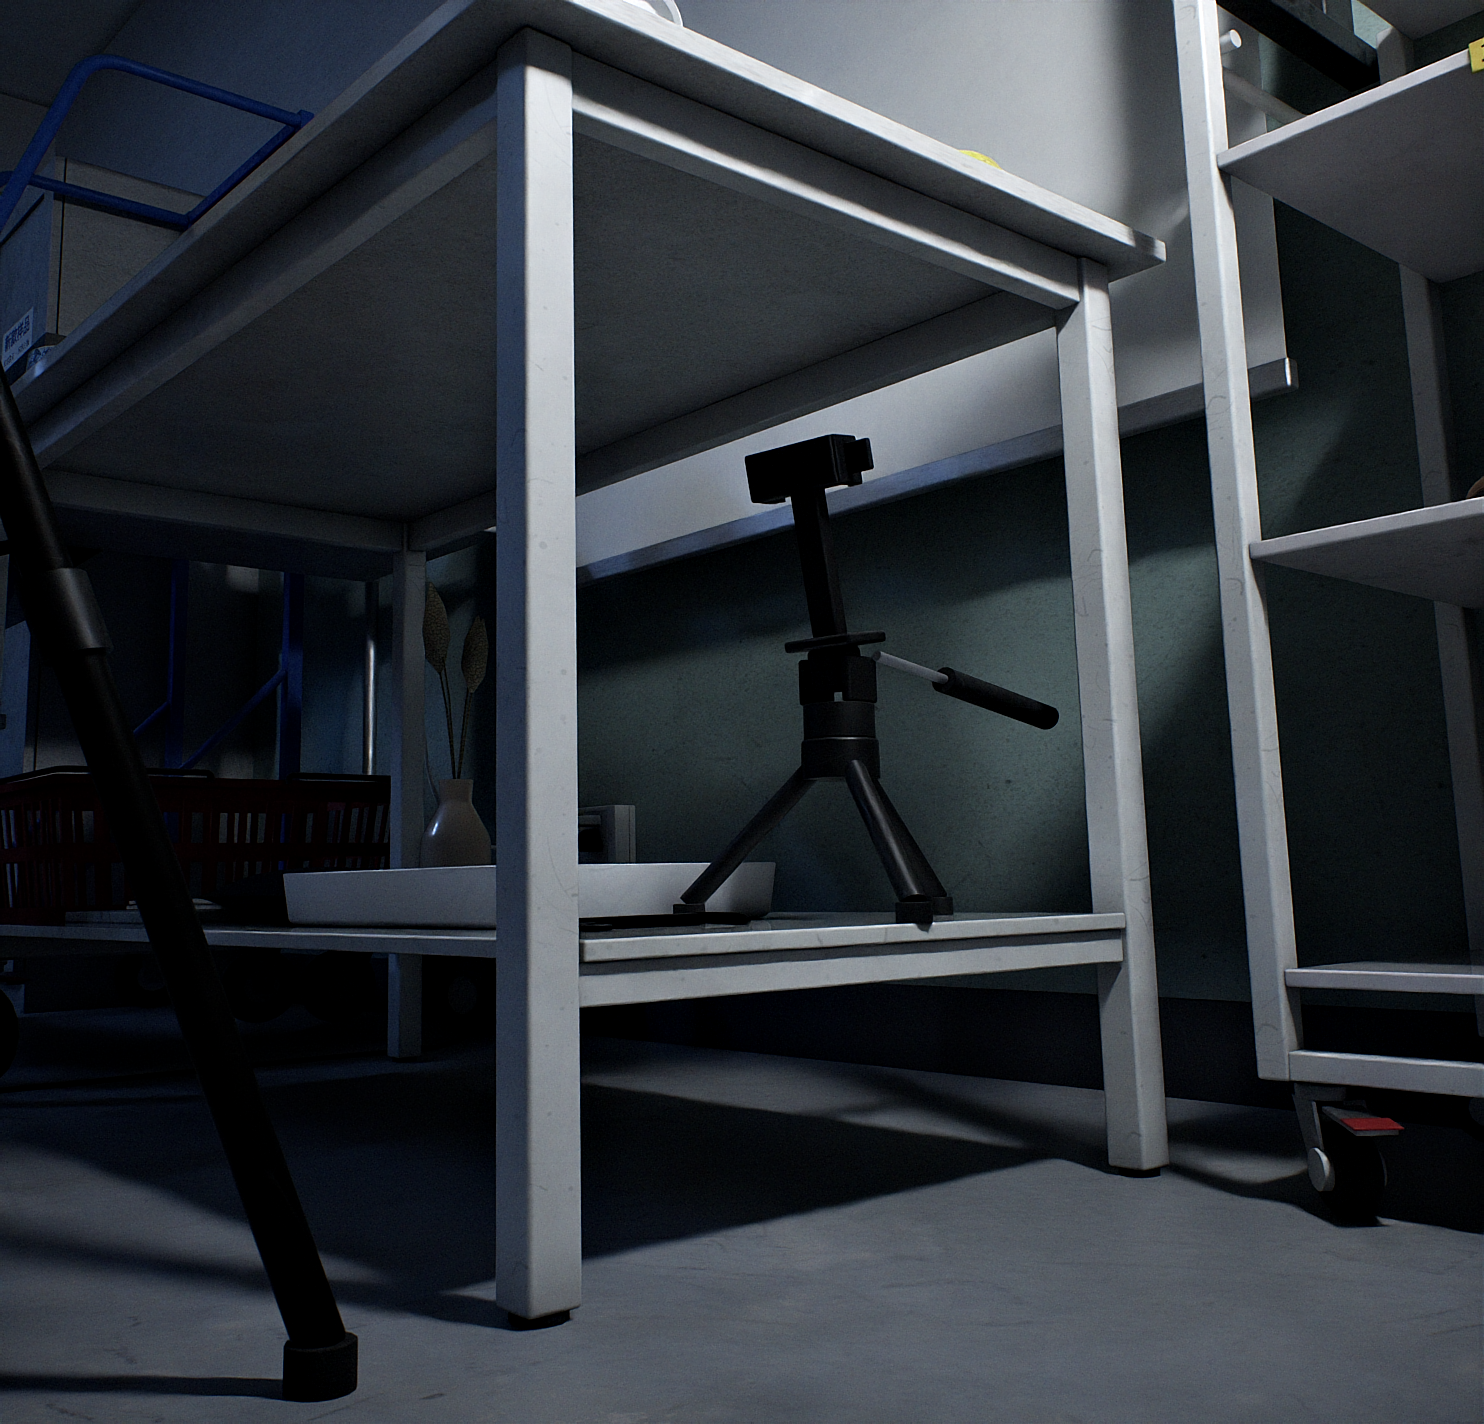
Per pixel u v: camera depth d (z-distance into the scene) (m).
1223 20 1.300
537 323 0.759
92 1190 1.026
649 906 1.003
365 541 1.805
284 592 2.426
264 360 1.270
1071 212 1.033
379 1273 0.788
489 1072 1.629
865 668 1.000
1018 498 1.535
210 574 2.909
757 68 0.848
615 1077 1.564
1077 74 1.416
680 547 1.797
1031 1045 1.460
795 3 1.740
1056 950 0.965
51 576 0.625
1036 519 1.515
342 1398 0.596
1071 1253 0.798
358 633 2.623
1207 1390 0.583
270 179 0.947
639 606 2.009
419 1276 0.780
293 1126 1.286
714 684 1.876
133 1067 1.749
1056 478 1.500
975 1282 0.746
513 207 0.774
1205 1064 1.318
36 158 2.247
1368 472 1.254
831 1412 0.568
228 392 1.349
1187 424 1.391
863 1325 0.678
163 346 1.169
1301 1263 0.768
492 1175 1.049
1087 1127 1.193
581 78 0.808
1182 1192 0.944
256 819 2.206
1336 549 0.923
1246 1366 0.611
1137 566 1.419
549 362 0.761
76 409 1.324
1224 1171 1.007
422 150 0.867
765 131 0.896
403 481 1.657
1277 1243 0.810
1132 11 1.374
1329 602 1.270
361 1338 0.675
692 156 0.855
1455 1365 0.606
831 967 0.835
